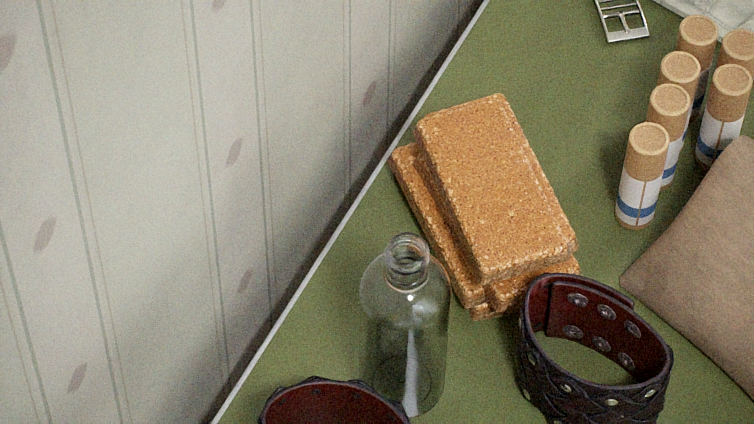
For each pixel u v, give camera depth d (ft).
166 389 3.202
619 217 3.491
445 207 3.420
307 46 3.150
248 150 3.096
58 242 2.579
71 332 2.742
